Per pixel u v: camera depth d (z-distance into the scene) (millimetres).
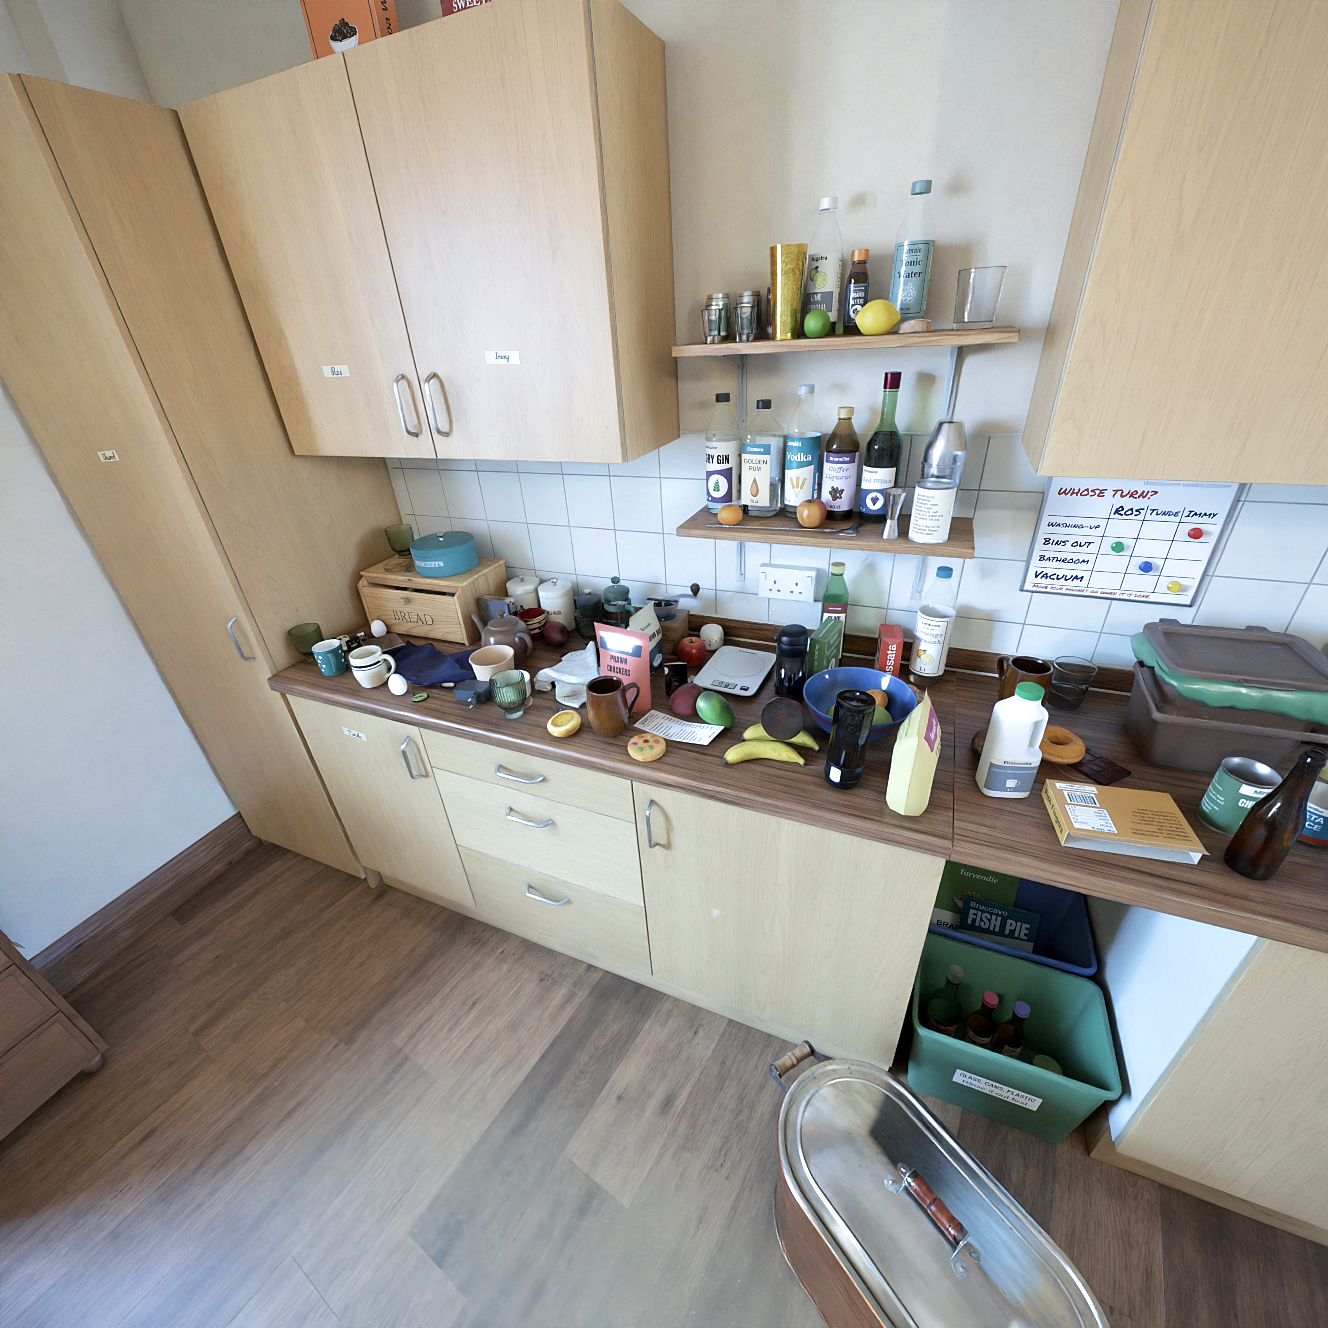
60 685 1736
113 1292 1239
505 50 965
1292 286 747
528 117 998
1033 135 992
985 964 1487
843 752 1085
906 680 1449
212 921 2050
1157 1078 1116
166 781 2036
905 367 1224
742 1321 1154
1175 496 1141
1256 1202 1140
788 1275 1207
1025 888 1668
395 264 1223
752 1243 1253
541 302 1140
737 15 1067
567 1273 1229
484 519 1857
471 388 1291
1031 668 1292
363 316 1313
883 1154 1060
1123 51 810
